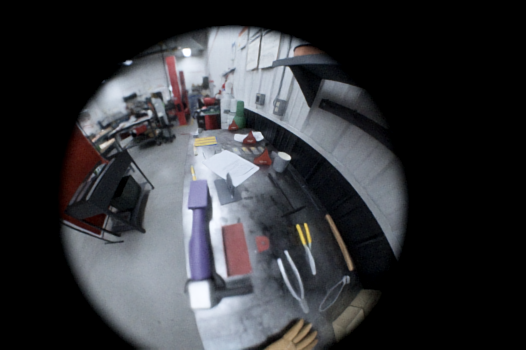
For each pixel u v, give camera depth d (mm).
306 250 314
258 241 332
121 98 3330
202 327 176
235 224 365
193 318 669
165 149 2379
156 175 1773
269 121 725
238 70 821
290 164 609
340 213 366
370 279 186
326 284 236
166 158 2112
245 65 645
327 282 239
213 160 575
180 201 1455
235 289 200
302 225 371
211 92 1435
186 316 672
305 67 176
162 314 638
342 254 291
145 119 1735
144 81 3253
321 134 368
